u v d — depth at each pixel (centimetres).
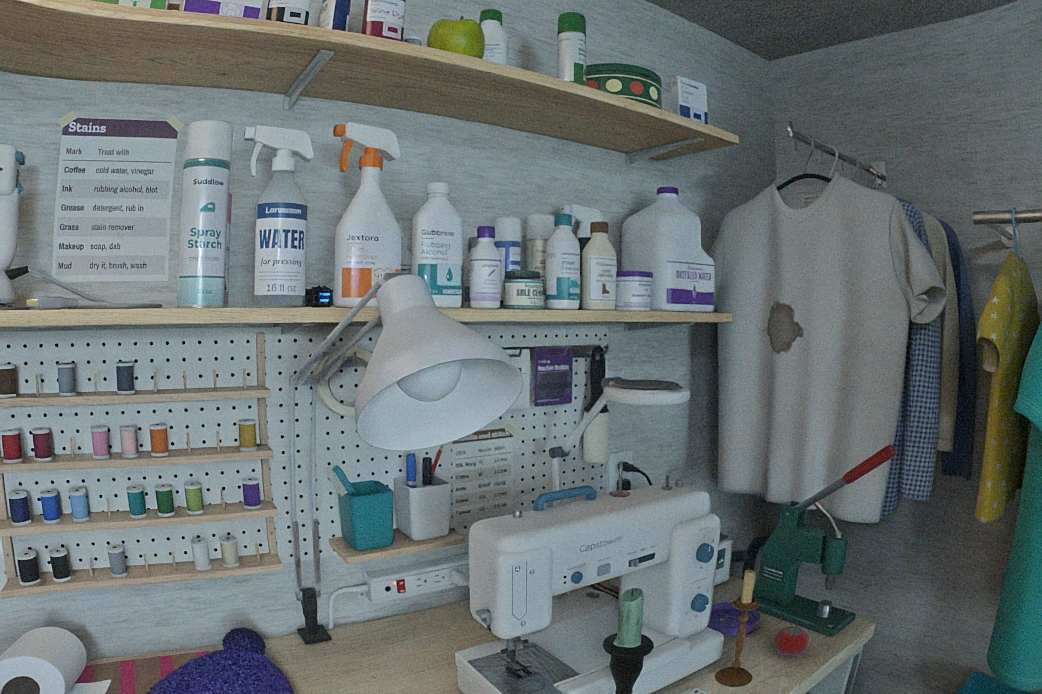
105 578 72.6
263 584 94.0
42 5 51.7
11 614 69.4
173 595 84.7
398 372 45.6
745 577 82.9
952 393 110.5
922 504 133.9
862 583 146.7
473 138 112.8
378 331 102.3
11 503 65.1
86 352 75.0
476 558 75.1
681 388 93.5
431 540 100.4
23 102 67.8
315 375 87.4
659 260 118.2
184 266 69.4
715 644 87.6
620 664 65.1
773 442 123.7
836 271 113.1
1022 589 72.8
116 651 78.3
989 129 115.2
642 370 140.9
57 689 60.6
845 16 129.6
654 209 121.6
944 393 110.3
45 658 60.4
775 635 91.1
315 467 91.7
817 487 116.5
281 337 92.9
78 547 74.0
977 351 122.6
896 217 102.2
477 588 75.2
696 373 152.0
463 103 101.3
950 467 123.0
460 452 112.4
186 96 82.5
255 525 91.2
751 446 131.0
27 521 66.5
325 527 98.2
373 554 93.3
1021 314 87.6
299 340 94.6
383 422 55.0
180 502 84.0
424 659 91.3
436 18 106.3
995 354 81.6
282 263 75.9
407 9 102.8
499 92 95.8
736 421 132.3
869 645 142.2
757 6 132.9
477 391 57.8
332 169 97.9
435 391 51.4
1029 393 67.3
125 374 75.0
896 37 132.1
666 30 141.3
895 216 102.2
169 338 82.6
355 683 82.2
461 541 102.4
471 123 112.3
